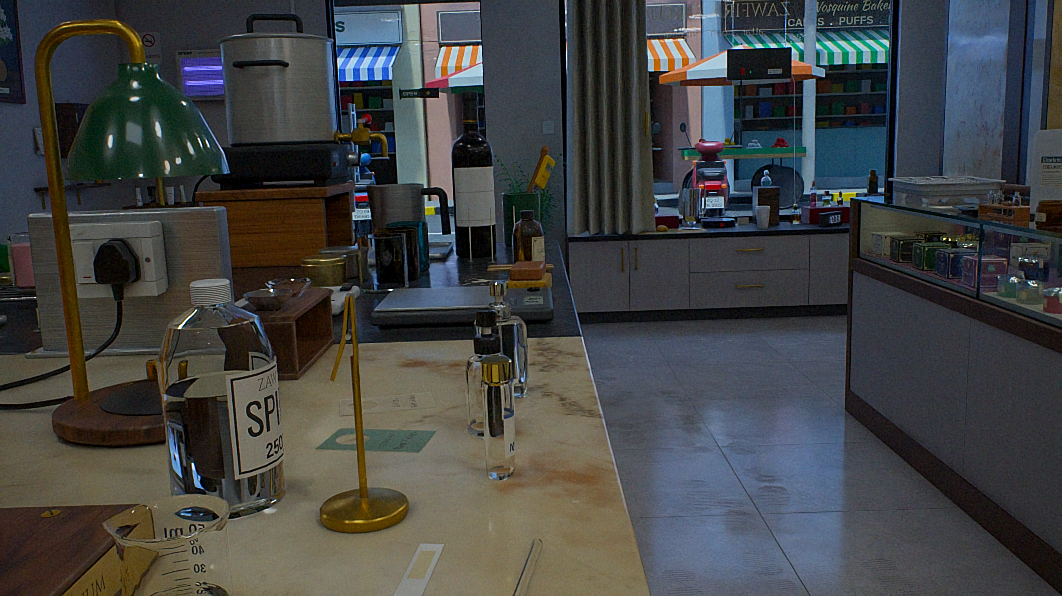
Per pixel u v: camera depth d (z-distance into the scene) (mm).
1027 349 2279
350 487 546
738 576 2300
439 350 904
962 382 2637
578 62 5169
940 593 2181
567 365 826
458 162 1604
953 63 5031
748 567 2346
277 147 1585
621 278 5442
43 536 418
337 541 471
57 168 667
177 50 5758
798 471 3002
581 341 922
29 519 438
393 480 555
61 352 931
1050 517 2199
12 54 4514
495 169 5878
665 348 4824
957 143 5016
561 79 5825
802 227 5481
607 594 407
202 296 498
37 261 925
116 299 877
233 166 1587
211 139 665
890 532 2522
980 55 4726
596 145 5309
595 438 621
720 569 2341
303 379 808
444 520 493
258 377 499
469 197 1607
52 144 663
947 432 2745
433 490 537
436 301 1047
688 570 2342
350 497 503
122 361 903
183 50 5639
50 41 650
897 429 3119
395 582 425
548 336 955
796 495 2803
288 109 1588
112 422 635
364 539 473
